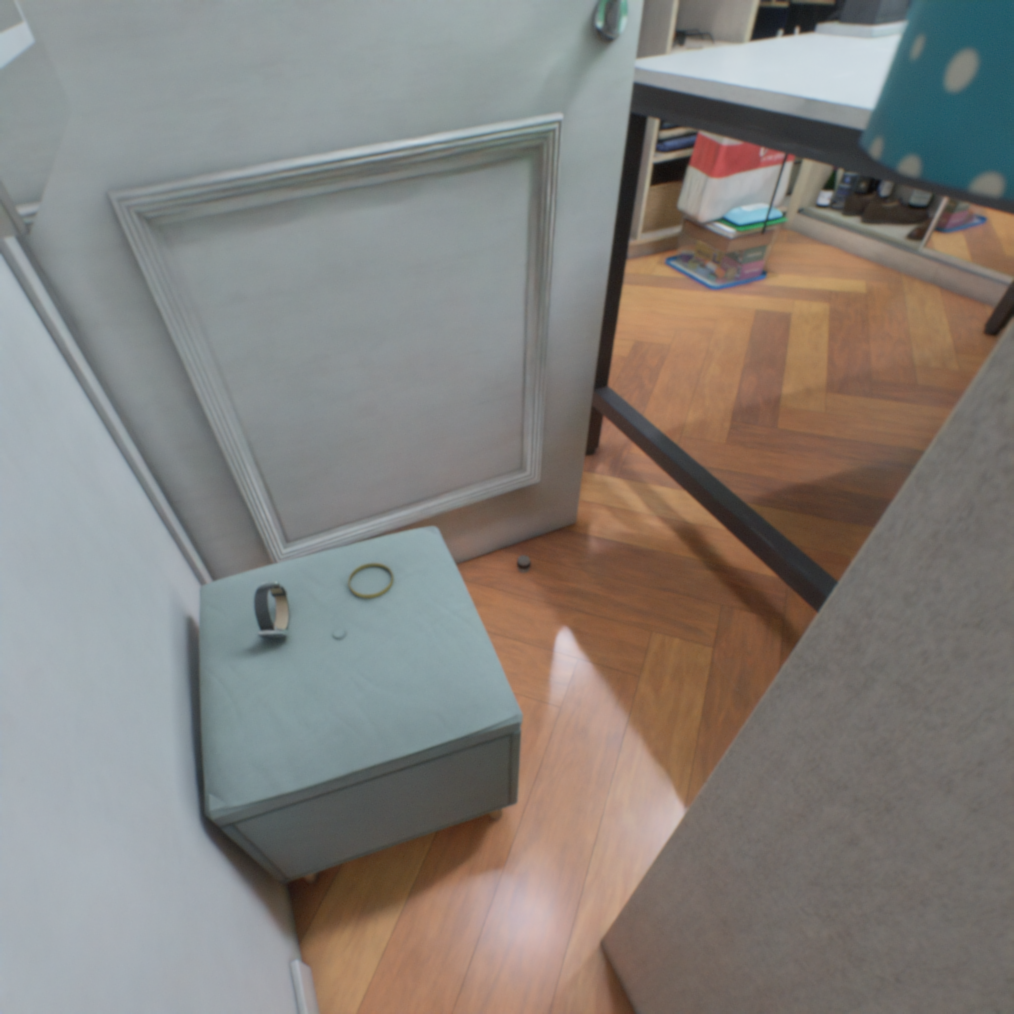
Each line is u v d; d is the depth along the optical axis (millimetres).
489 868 988
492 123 831
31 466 564
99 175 706
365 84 745
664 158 2458
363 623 817
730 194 2324
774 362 2035
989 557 198
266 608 753
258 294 862
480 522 1396
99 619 599
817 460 1659
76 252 748
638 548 1472
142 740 601
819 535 1460
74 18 614
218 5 648
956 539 206
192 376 892
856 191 2791
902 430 1726
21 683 423
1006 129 95
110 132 684
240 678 768
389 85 756
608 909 935
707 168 2272
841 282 2431
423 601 834
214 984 571
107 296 794
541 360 1126
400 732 711
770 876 391
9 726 392
